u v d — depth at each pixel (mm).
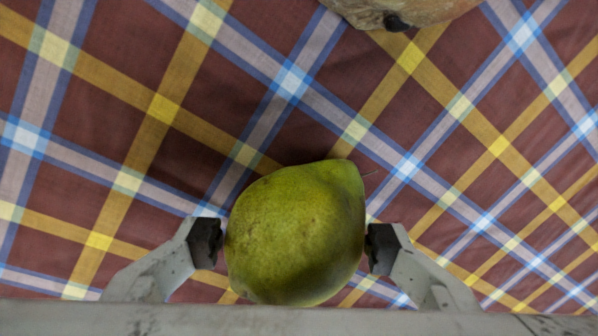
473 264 223
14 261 150
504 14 134
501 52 143
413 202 180
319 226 97
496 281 240
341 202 107
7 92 113
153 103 125
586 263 252
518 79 152
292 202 103
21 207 137
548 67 152
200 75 123
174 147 136
